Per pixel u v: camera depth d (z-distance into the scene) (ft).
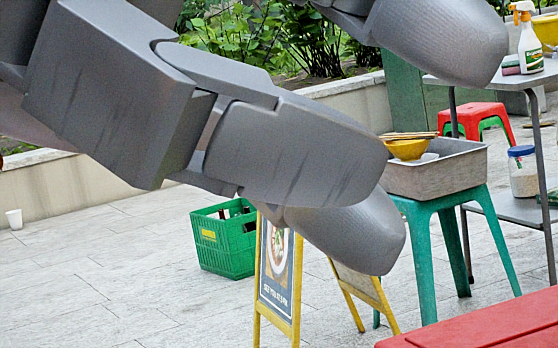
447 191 11.521
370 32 0.965
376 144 0.848
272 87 0.816
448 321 7.220
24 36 0.848
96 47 0.783
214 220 15.569
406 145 12.036
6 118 0.930
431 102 22.313
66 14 0.791
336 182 0.851
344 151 0.838
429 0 0.921
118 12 0.823
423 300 11.589
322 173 0.841
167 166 0.794
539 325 6.810
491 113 18.531
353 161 0.846
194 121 0.791
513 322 6.937
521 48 11.725
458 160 11.502
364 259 0.983
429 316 11.576
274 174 0.828
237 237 15.440
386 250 0.977
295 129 0.815
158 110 0.767
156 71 0.763
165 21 0.968
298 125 0.815
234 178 0.823
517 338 6.723
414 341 6.930
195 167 0.831
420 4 0.925
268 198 0.841
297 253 10.845
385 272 0.990
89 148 0.800
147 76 0.767
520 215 12.313
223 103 1.036
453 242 12.917
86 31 0.785
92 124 0.796
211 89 0.789
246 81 0.805
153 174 0.786
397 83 23.046
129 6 0.844
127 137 0.783
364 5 0.999
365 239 0.978
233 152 0.810
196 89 0.785
